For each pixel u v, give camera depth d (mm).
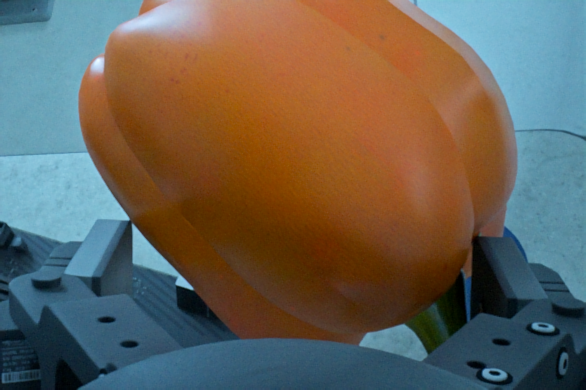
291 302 201
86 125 229
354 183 194
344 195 193
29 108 1619
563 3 1510
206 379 93
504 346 149
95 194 605
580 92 1418
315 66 203
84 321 157
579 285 511
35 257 585
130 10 1692
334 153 195
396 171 196
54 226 599
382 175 195
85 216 598
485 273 205
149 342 149
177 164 207
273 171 195
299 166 195
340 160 195
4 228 587
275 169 195
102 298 165
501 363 144
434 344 218
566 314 173
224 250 207
